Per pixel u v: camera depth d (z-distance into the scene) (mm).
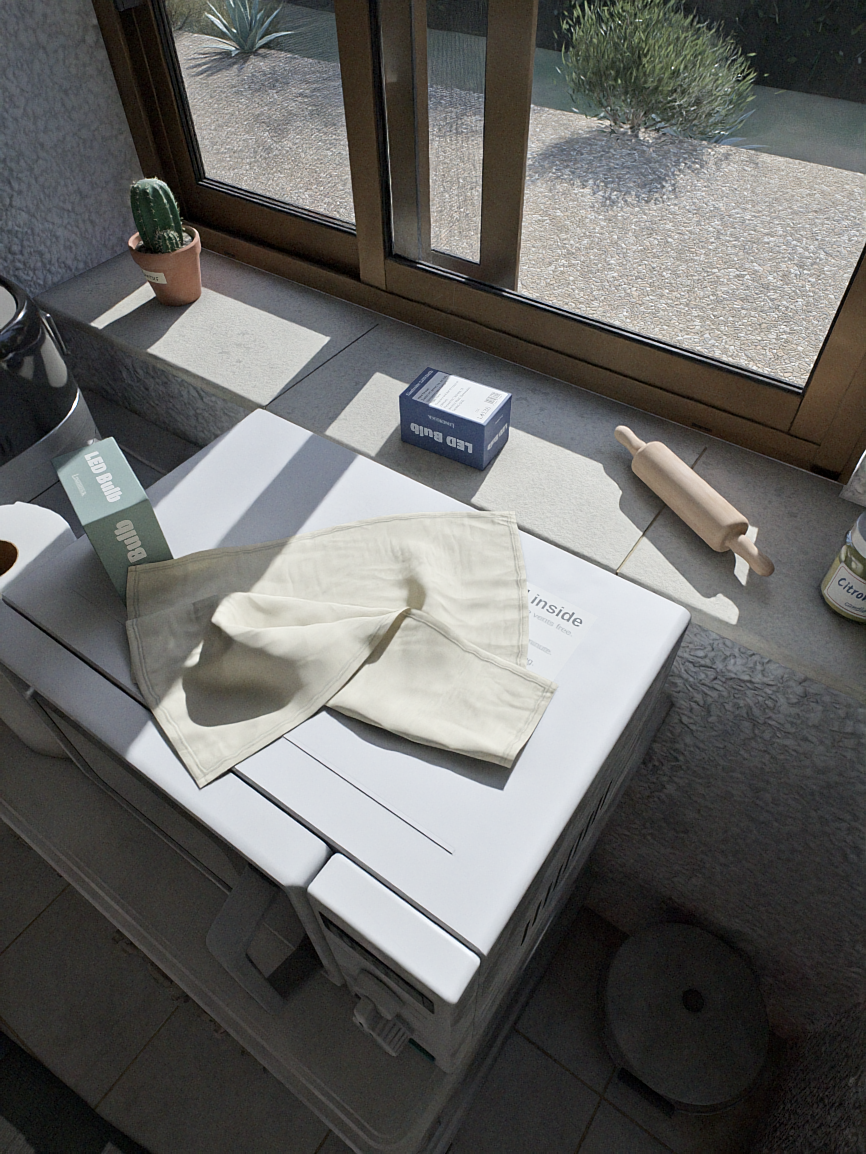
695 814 968
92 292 1093
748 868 976
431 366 952
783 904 982
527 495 793
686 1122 1177
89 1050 1256
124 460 531
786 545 739
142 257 994
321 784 465
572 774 467
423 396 805
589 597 559
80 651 536
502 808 453
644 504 780
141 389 1119
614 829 1126
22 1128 1185
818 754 755
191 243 1008
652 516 769
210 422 1062
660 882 1151
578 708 497
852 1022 1026
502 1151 1158
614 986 1084
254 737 486
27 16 934
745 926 1081
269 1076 1227
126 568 532
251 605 546
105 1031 1274
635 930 1333
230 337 1006
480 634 537
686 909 1159
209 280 1110
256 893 449
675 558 731
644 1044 1032
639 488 796
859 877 844
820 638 665
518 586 565
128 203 1152
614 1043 1118
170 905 672
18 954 1356
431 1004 400
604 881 1279
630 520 765
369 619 529
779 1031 1244
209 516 624
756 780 846
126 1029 1275
